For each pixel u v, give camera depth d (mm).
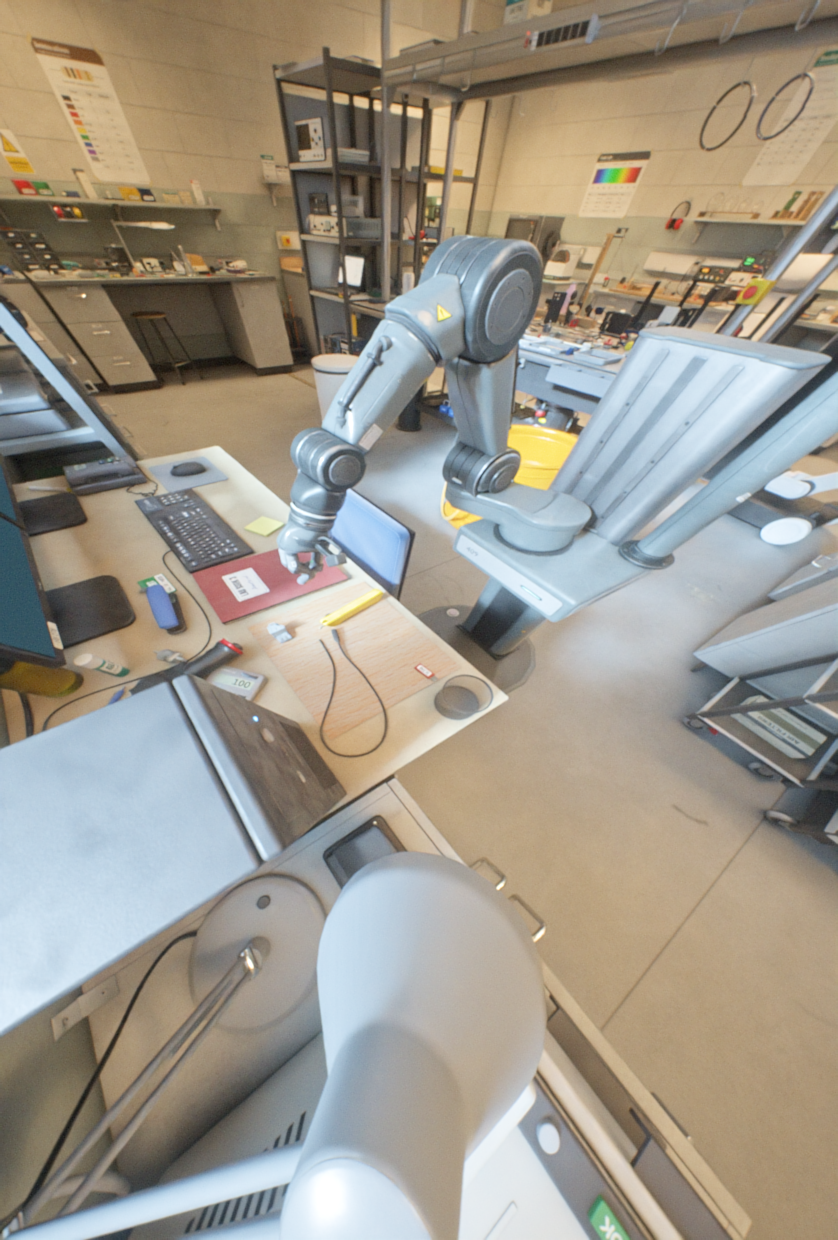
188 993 383
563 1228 205
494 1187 212
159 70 2357
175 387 3433
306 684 595
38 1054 323
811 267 2264
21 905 160
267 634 661
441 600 1653
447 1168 101
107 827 181
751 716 1107
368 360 282
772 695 1208
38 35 2081
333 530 896
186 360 3458
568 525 480
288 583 737
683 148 2810
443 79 1697
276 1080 331
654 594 1733
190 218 2952
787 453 347
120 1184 227
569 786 1126
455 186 3688
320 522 397
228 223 3085
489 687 508
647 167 3004
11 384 973
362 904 190
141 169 2636
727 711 1053
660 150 2900
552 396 1703
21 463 1475
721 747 1230
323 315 2804
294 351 4203
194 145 2668
